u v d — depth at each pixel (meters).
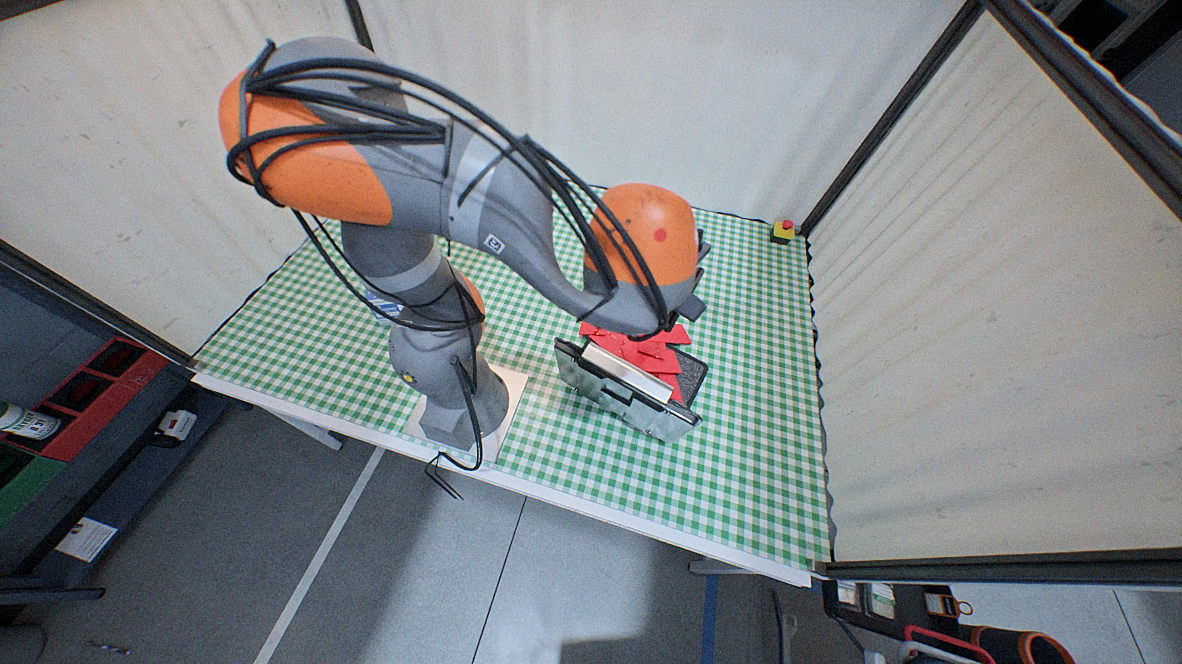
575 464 1.006
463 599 1.580
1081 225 0.585
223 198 1.112
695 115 1.317
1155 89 1.444
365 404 1.080
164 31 0.894
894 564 0.701
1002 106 0.794
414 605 1.564
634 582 1.631
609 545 1.705
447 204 0.379
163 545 1.652
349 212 0.388
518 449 1.023
